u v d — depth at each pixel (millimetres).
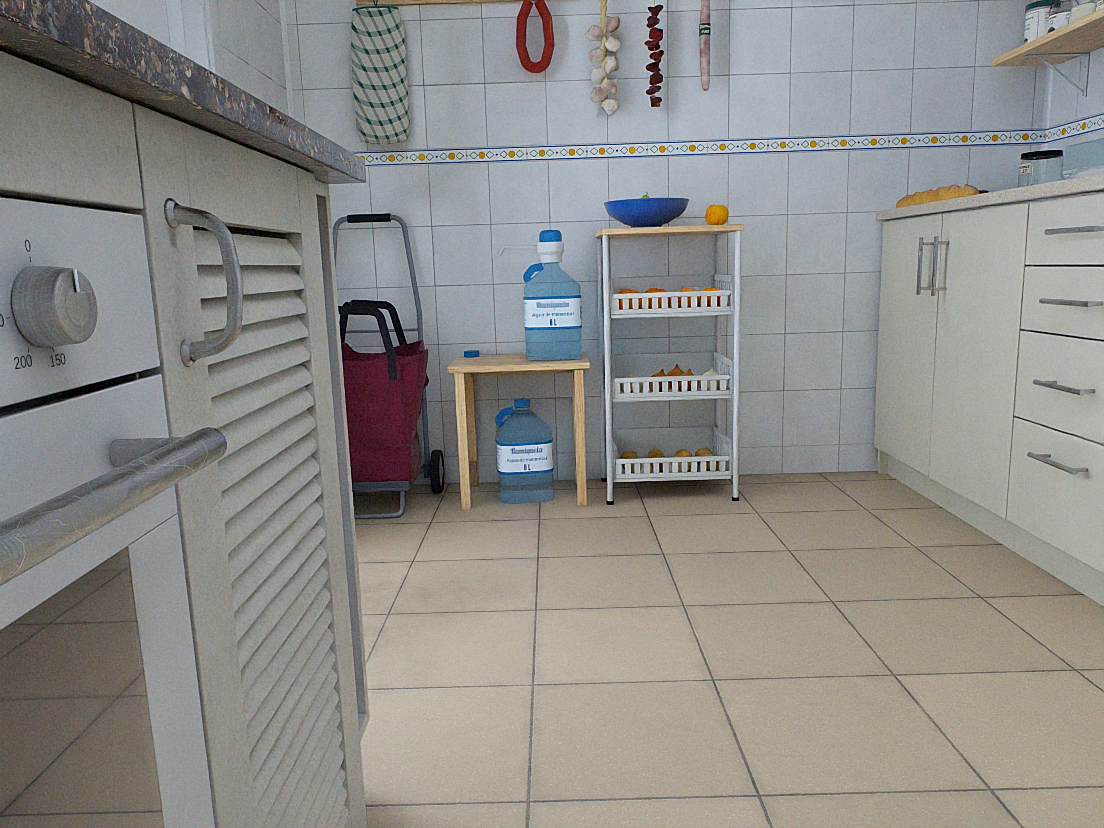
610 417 2538
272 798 753
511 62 2647
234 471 690
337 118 2680
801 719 1349
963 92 2659
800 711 1373
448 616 1794
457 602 1868
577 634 1687
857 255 2755
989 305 2065
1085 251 1689
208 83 576
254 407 738
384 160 2703
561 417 2860
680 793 1171
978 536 2192
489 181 2715
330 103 2672
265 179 777
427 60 2647
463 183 2717
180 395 585
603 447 2845
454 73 2654
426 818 1135
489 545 2245
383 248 2756
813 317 2793
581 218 2736
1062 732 1290
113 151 505
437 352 2820
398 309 2793
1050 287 1811
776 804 1141
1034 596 1800
